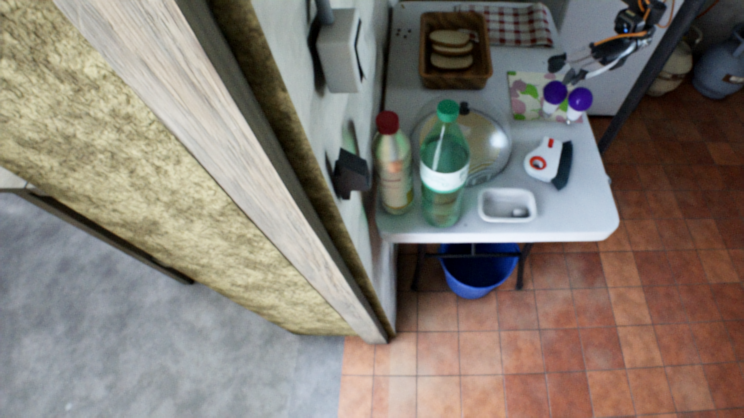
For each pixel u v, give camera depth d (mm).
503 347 1314
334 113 476
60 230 1547
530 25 1115
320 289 698
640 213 1609
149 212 476
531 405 1210
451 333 1340
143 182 409
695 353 1290
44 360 1257
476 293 1283
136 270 1452
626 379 1249
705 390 1222
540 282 1444
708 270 1463
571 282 1443
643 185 1690
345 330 1225
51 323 1329
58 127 321
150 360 1269
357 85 408
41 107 297
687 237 1545
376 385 1245
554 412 1198
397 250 1487
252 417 1183
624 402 1209
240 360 1280
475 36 1077
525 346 1315
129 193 431
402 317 1372
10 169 381
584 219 767
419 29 1115
